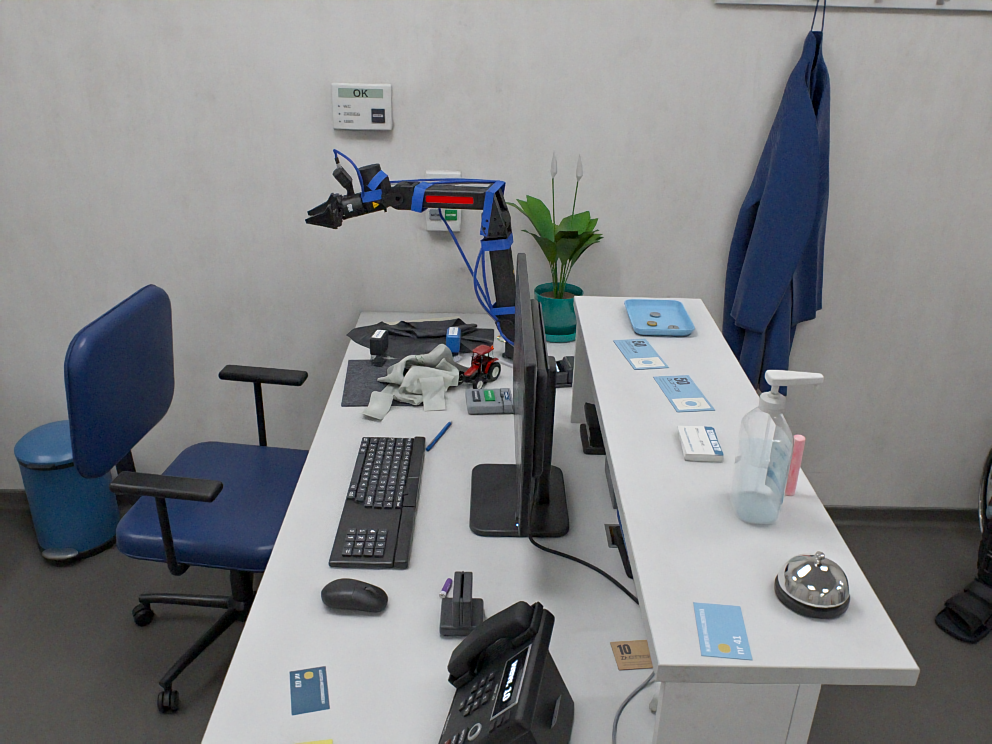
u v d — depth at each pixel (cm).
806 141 227.2
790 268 240.2
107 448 203.9
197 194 247.3
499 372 222.0
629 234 252.3
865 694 227.1
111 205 248.7
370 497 170.1
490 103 236.4
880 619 99.3
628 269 257.0
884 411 277.7
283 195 247.4
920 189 246.6
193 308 262.4
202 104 236.5
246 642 136.6
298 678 130.0
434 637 138.5
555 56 231.1
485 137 240.3
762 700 94.4
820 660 93.2
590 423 187.8
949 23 227.5
